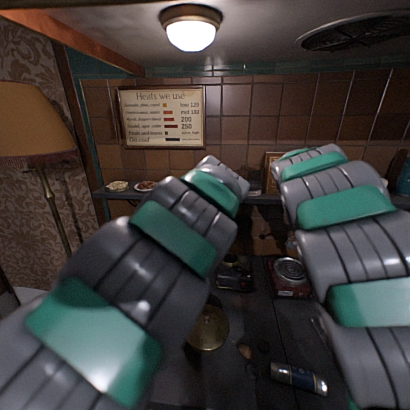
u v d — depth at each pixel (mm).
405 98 641
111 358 117
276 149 745
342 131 695
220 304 706
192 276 161
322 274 191
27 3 238
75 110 780
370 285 173
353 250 186
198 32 321
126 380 116
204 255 169
